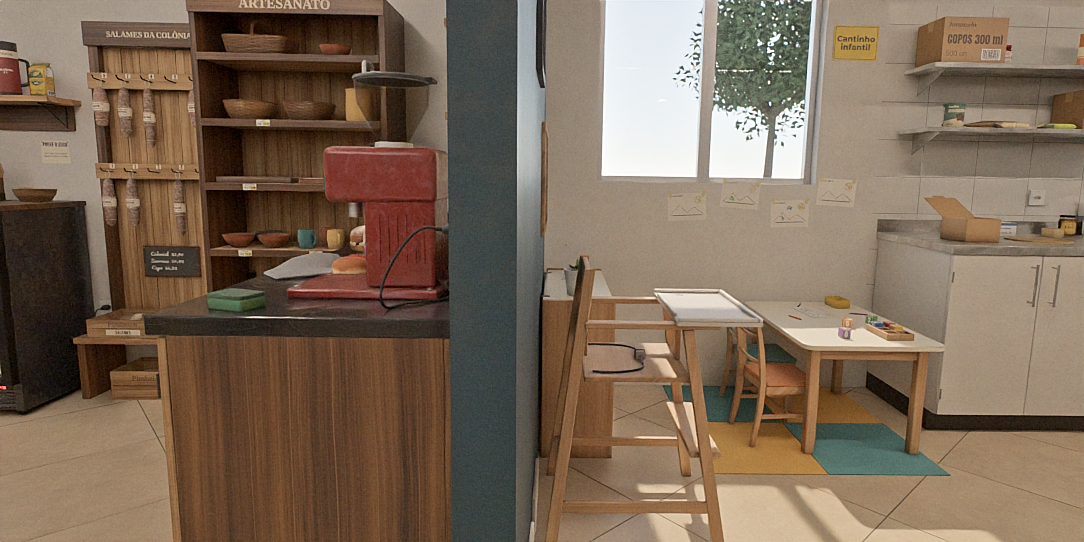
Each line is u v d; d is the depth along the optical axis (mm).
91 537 1907
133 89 3057
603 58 3198
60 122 3113
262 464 1198
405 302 1274
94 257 3230
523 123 1187
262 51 2807
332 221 3193
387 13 2771
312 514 1215
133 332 2993
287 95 3098
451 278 1050
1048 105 3195
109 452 2476
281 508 1212
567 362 2235
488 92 1006
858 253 3292
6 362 2726
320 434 1191
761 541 1943
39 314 2879
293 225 3192
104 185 3053
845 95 3171
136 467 2356
